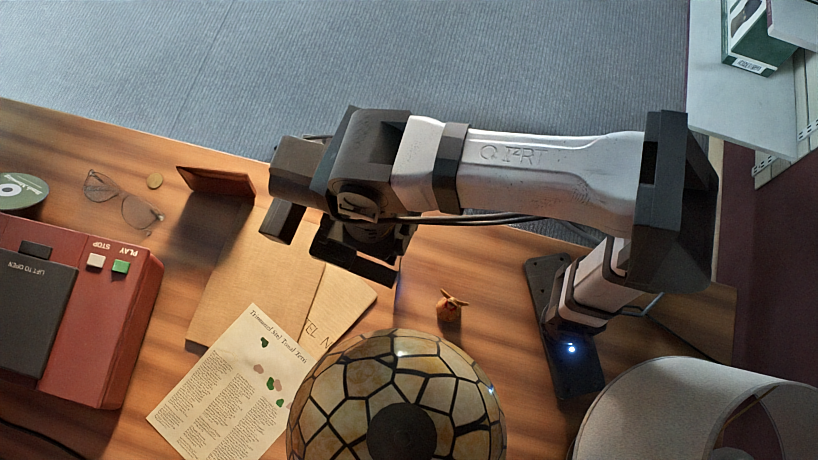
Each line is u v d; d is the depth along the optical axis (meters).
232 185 0.800
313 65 1.815
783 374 1.141
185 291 0.792
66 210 0.825
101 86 1.766
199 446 0.725
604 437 0.505
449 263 0.821
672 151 0.372
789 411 0.500
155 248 0.811
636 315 0.789
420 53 1.845
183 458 0.719
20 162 0.848
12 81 1.764
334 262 0.637
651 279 0.432
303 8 1.890
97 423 0.728
